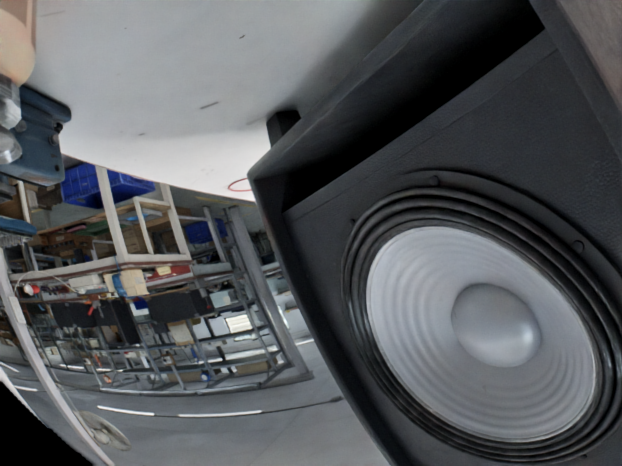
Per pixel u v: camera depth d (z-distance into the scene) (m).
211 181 0.617
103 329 3.125
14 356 3.254
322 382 3.538
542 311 0.269
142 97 0.333
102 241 3.486
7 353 3.047
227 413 2.736
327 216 0.397
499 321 0.291
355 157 0.561
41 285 1.660
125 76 0.297
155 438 1.767
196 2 0.271
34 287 1.547
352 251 0.356
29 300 2.758
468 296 0.320
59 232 2.010
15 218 1.548
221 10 0.291
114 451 1.098
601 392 0.199
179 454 1.509
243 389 3.596
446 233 0.306
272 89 0.431
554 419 0.224
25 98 0.234
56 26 0.218
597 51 0.235
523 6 0.354
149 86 0.325
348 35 0.404
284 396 3.217
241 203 4.763
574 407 0.216
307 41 0.380
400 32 0.315
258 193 0.455
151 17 0.260
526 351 0.279
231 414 2.651
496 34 0.382
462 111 0.300
